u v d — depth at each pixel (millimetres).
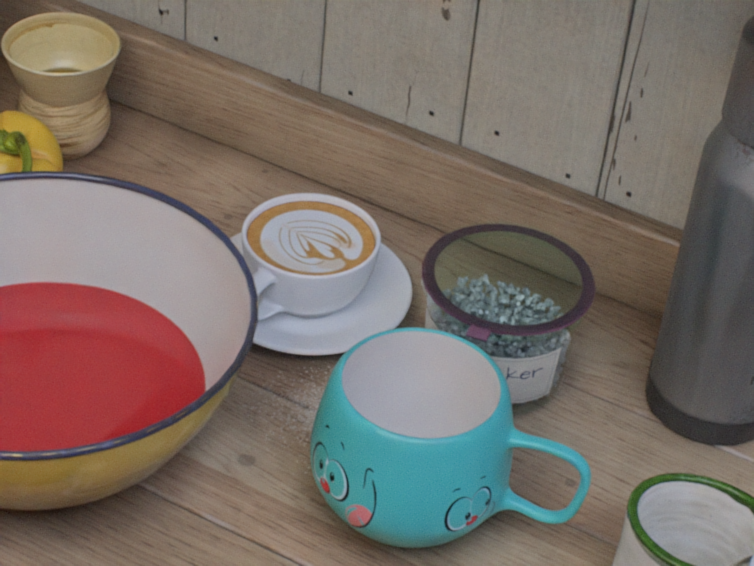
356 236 1243
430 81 1309
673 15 1179
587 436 1185
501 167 1301
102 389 1125
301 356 1224
